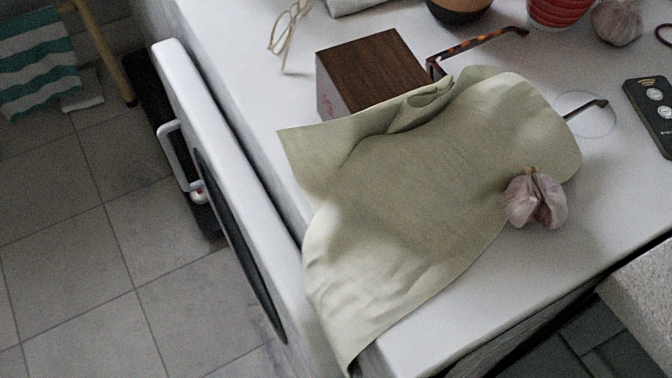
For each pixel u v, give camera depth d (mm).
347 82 463
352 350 436
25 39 1438
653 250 472
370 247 459
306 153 483
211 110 672
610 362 562
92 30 1509
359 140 476
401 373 417
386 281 449
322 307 463
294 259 567
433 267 455
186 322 1368
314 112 552
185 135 909
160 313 1380
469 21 599
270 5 638
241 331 1356
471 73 511
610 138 536
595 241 477
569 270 462
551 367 668
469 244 473
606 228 483
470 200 476
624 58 594
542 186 446
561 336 623
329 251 461
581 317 563
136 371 1304
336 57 478
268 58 592
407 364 420
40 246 1478
